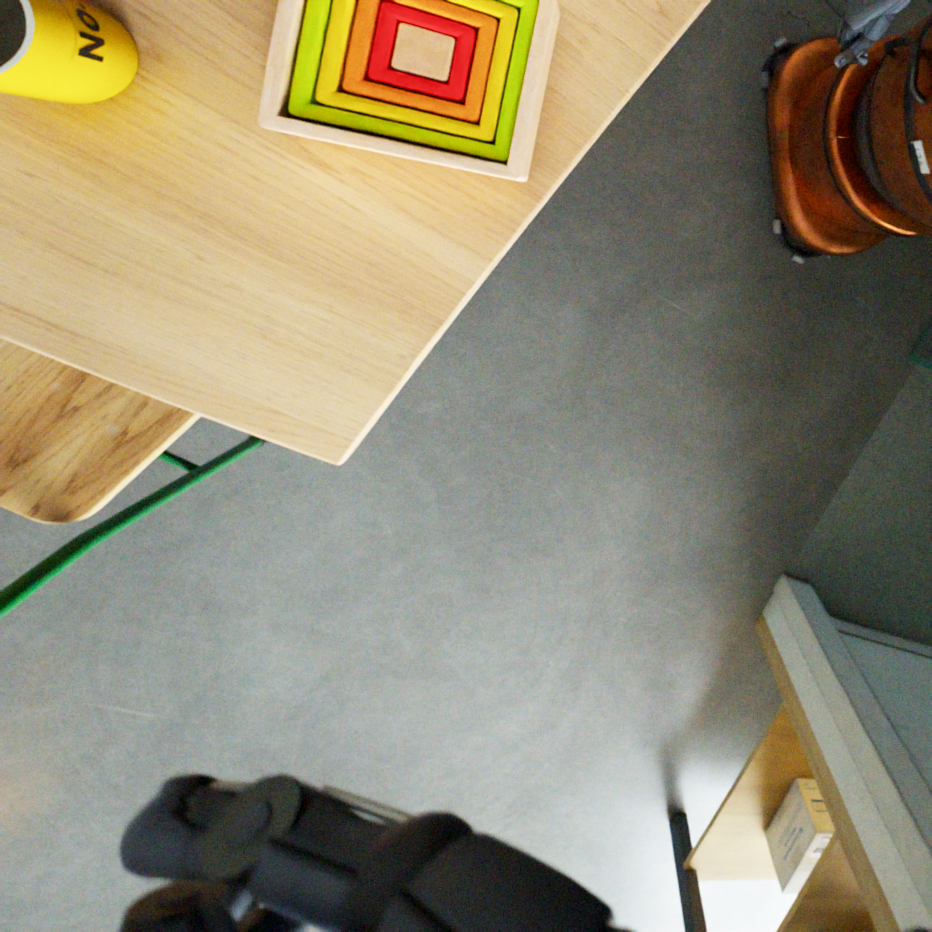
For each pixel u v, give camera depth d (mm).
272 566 976
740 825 1401
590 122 523
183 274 395
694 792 1495
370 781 1097
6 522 788
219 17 385
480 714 1193
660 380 1299
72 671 846
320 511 1005
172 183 385
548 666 1255
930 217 777
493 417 1134
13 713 810
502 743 1224
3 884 815
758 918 1673
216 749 959
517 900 74
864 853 936
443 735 1159
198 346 404
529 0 440
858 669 1284
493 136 444
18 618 805
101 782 877
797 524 1543
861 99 908
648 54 540
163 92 376
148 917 74
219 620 944
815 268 1461
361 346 458
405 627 1099
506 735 1226
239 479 938
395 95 408
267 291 422
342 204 439
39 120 345
